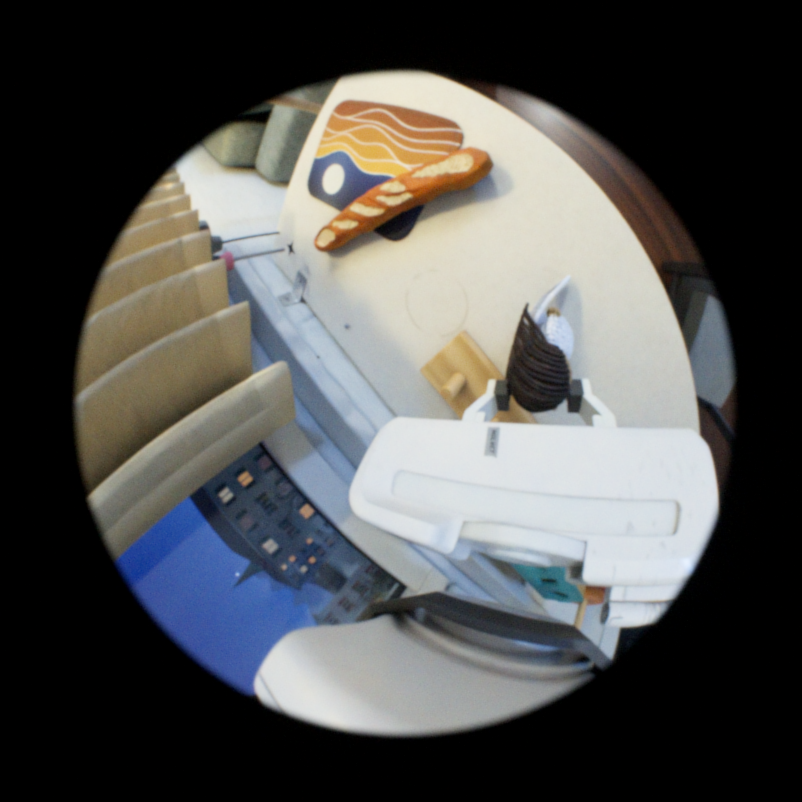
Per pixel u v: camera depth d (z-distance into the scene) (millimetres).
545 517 74
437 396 305
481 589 427
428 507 98
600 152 261
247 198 370
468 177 119
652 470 57
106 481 52
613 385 161
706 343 252
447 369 253
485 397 143
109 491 51
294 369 323
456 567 419
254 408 143
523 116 308
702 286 229
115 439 85
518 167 108
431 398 314
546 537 58
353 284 279
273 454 299
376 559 320
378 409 384
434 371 265
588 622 593
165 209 103
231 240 209
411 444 130
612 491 63
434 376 270
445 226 176
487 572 349
